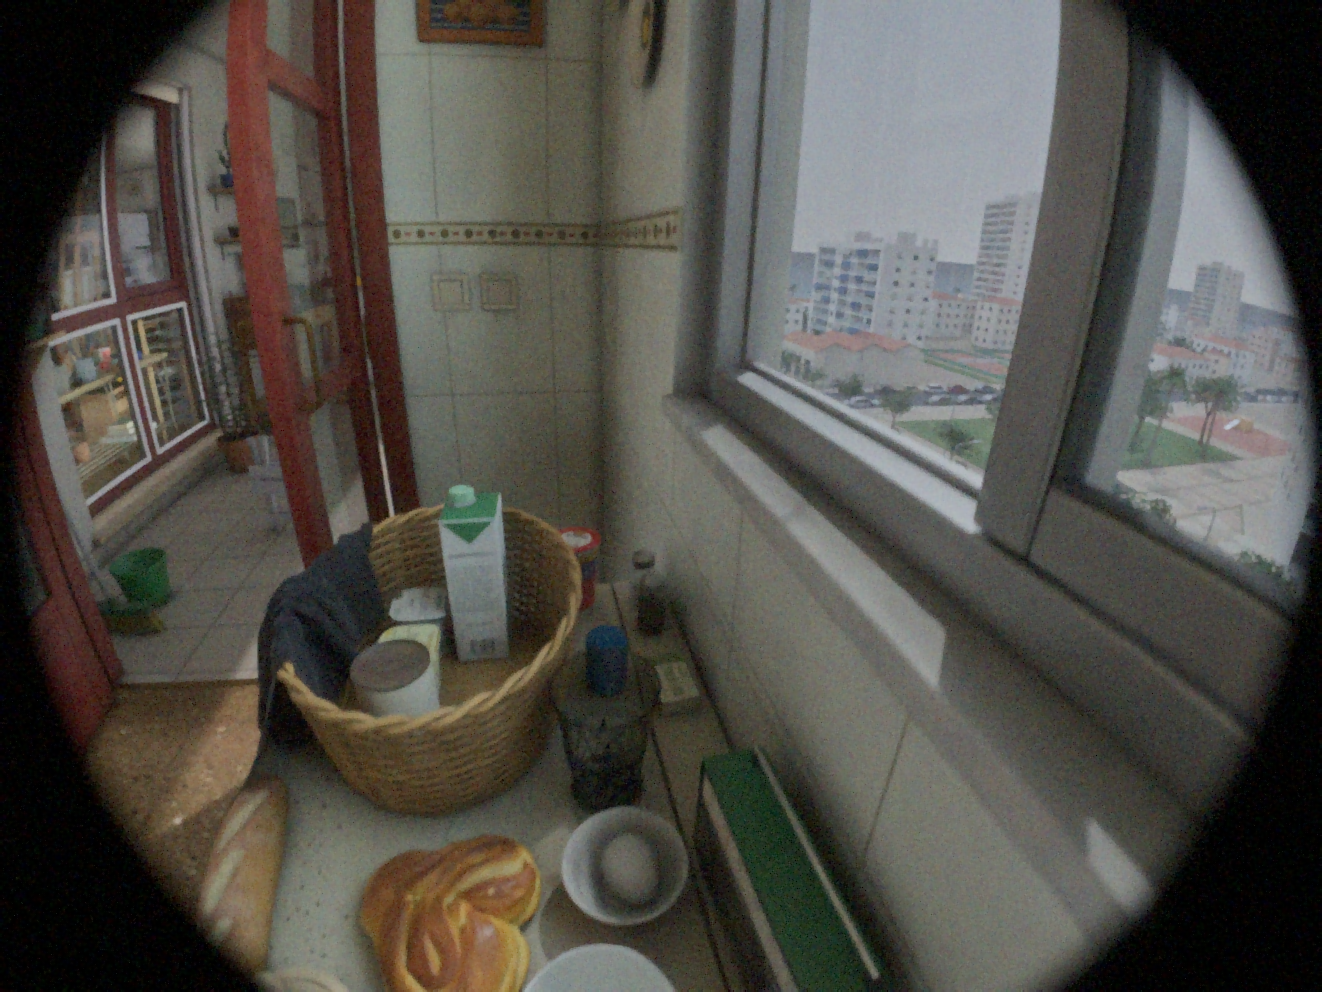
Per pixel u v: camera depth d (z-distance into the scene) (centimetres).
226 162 311.4
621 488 122.4
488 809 50.1
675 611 79.6
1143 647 20.5
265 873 38.8
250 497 278.8
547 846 47.0
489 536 62.2
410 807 48.3
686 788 53.3
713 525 60.2
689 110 62.1
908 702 26.7
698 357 73.2
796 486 46.2
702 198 66.1
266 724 46.6
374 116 111.3
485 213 125.0
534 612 74.0
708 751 57.5
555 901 42.5
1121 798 18.8
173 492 270.7
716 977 37.4
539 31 111.8
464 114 116.4
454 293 129.0
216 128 308.0
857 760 34.2
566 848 42.7
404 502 144.0
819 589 35.1
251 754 135.4
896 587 32.6
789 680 43.6
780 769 46.0
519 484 150.8
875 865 32.1
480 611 65.5
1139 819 17.8
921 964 27.3
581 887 41.8
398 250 123.5
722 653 59.7
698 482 64.8
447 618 75.5
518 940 37.4
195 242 303.4
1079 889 16.6
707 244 68.2
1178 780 18.1
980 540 29.2
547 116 120.4
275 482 235.9
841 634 35.6
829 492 44.2
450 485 146.5
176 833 110.0
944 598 31.8
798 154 66.6
